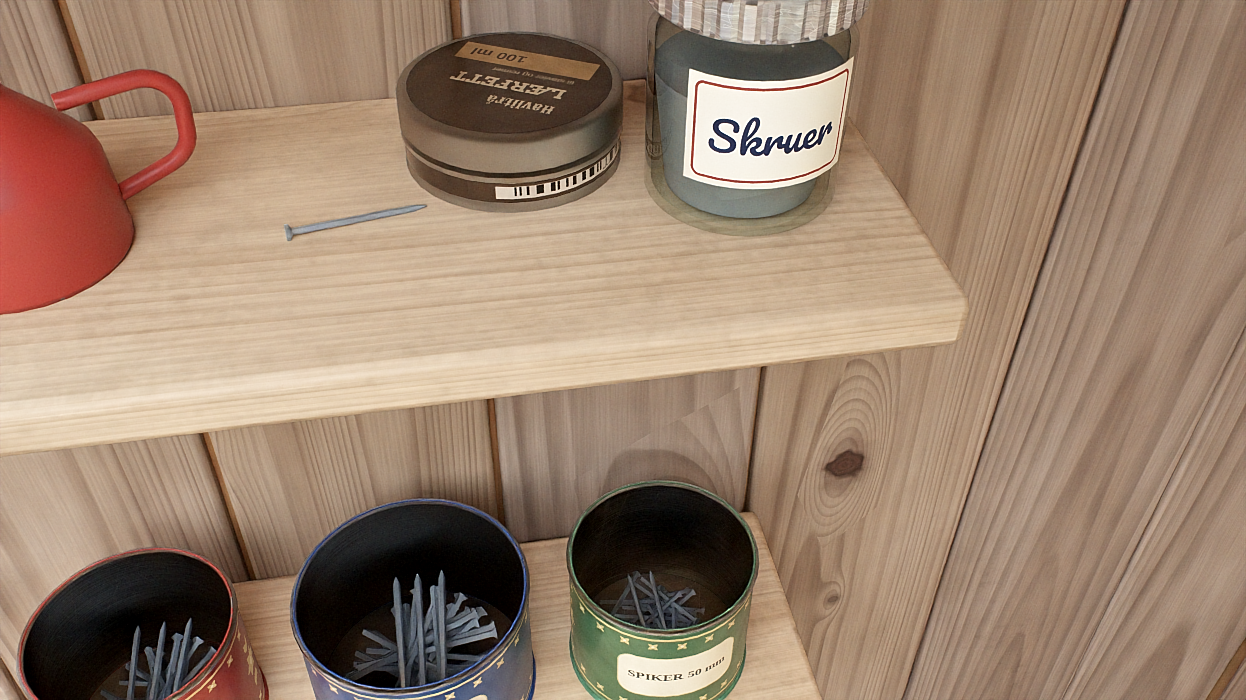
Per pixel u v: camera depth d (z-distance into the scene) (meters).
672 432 0.642
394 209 0.404
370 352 0.350
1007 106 0.534
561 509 0.667
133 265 0.381
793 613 0.781
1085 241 0.602
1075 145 0.557
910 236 0.401
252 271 0.380
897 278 0.383
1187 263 0.627
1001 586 0.808
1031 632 0.858
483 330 0.359
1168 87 0.545
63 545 0.608
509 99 0.408
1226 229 0.615
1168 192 0.590
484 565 0.614
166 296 0.369
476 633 0.602
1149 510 0.780
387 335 0.356
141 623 0.597
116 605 0.580
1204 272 0.634
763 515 0.703
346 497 0.624
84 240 0.364
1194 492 0.777
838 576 0.762
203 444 0.586
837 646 0.819
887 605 0.796
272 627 0.626
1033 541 0.778
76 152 0.360
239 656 0.544
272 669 0.607
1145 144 0.566
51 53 0.435
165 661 0.598
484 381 0.356
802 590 0.765
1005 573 0.798
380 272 0.381
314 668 0.525
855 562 0.755
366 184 0.420
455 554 0.618
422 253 0.389
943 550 0.765
